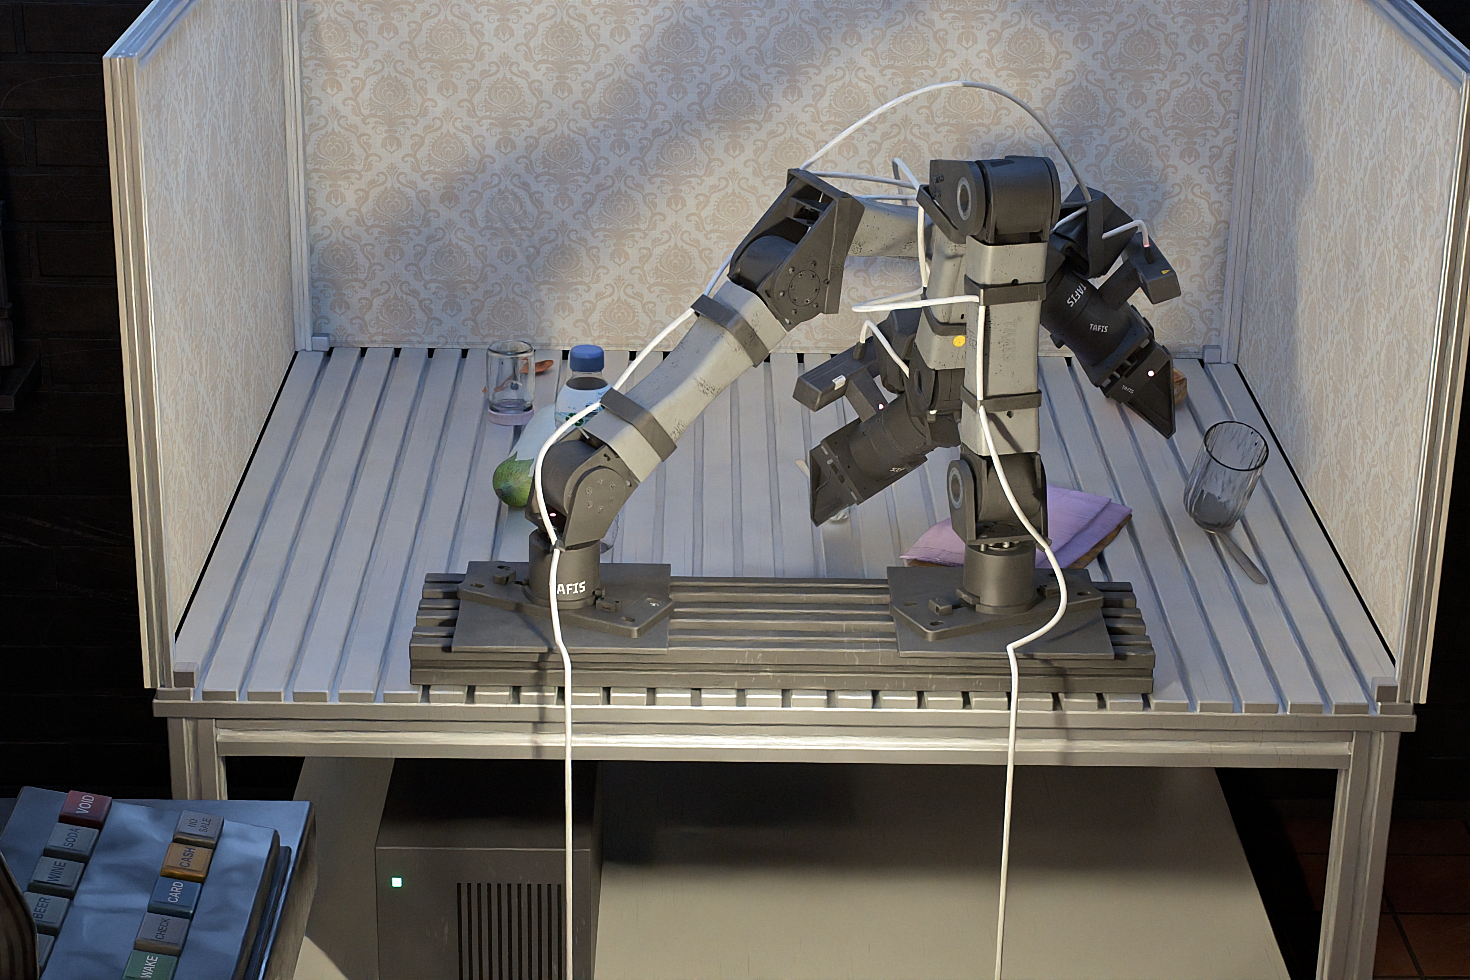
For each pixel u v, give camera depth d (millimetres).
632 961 2960
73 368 3519
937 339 2567
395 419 3114
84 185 3433
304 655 2539
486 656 2473
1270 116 3162
